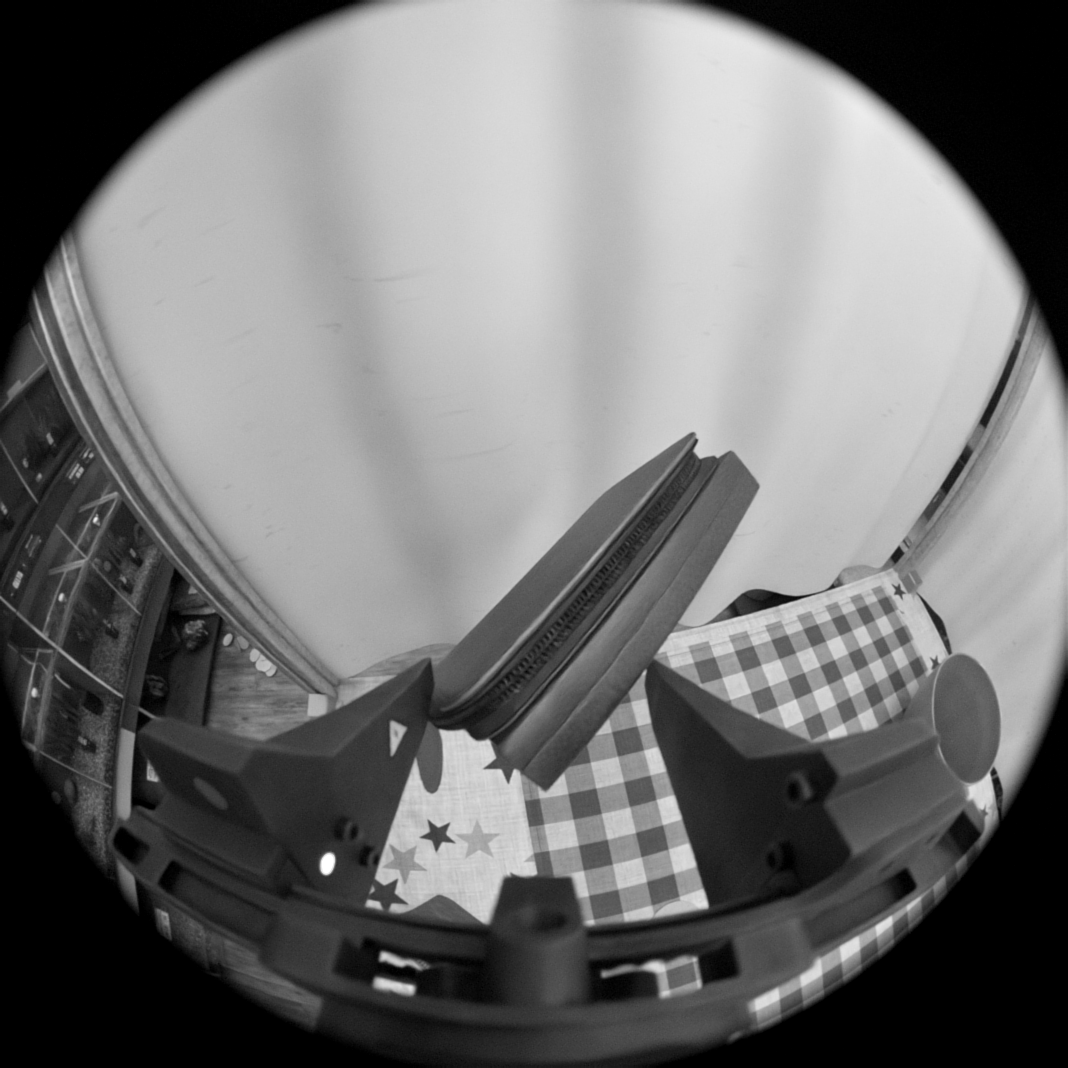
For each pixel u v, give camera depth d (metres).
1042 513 0.237
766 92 0.108
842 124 0.102
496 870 0.322
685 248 0.186
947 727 0.317
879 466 0.344
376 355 0.214
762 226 0.181
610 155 0.148
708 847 0.068
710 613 0.491
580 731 0.098
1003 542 0.320
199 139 0.087
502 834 0.350
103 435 0.145
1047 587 0.222
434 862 0.326
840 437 0.330
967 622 0.395
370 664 0.479
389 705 0.088
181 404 0.193
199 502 0.242
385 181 0.139
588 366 0.251
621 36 0.088
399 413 0.244
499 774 0.396
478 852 0.336
